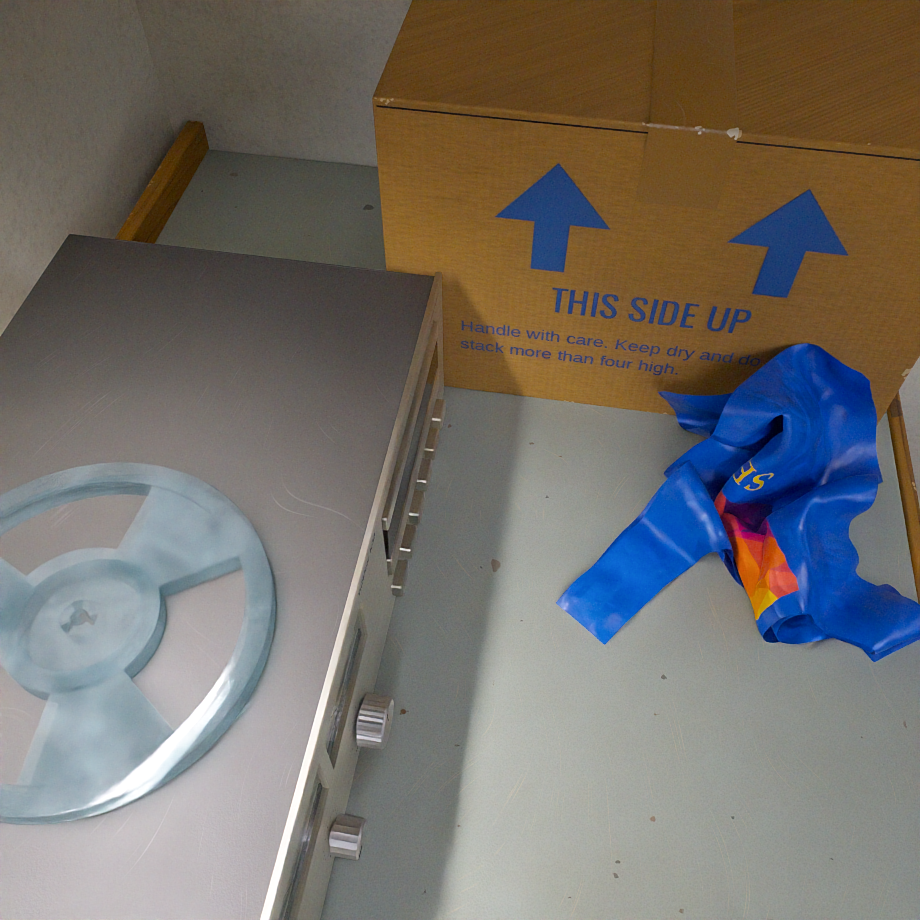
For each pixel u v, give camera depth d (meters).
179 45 0.809
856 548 0.597
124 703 0.397
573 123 0.488
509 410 0.669
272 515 0.458
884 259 0.525
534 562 0.589
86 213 0.750
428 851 0.480
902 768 0.509
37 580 0.434
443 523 0.608
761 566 0.546
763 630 0.536
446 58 0.521
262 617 0.423
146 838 0.362
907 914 0.463
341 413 0.500
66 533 0.450
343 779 0.461
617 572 0.582
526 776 0.505
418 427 0.589
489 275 0.585
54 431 0.490
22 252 0.670
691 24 0.548
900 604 0.543
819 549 0.556
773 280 0.550
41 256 0.694
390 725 0.488
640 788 0.501
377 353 0.528
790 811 0.494
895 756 0.513
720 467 0.612
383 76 0.508
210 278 0.567
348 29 0.771
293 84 0.822
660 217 0.527
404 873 0.473
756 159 0.487
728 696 0.534
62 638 0.416
